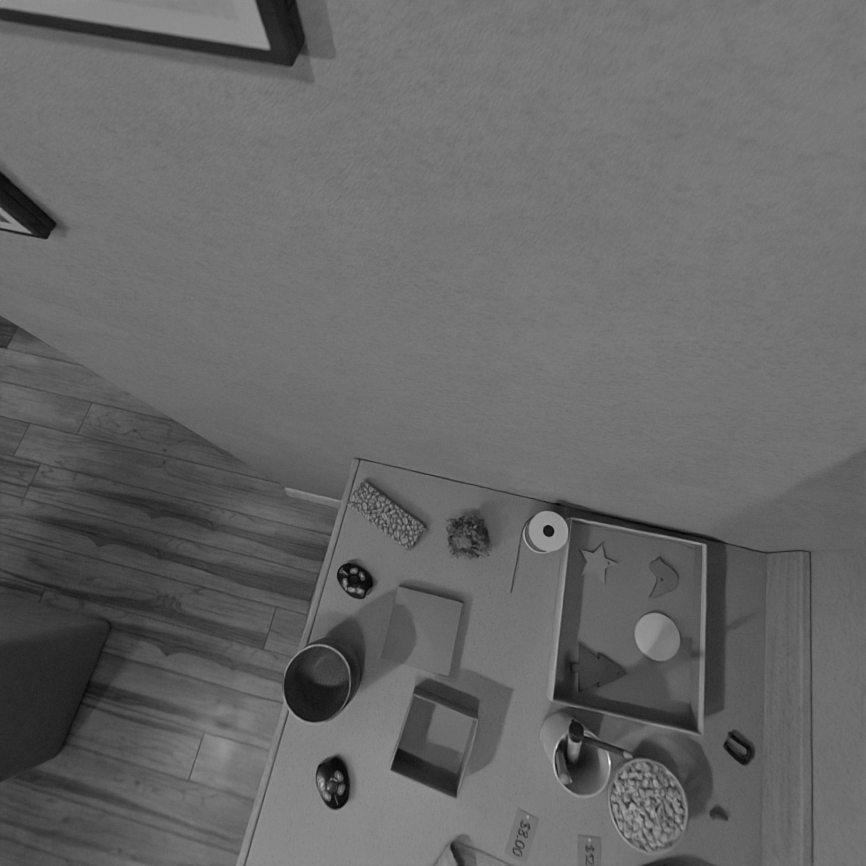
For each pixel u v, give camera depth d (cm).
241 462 152.8
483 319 27.8
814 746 55.0
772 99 13.4
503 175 18.0
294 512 147.6
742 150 14.9
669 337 25.1
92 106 19.6
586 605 66.4
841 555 56.9
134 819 124.0
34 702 115.3
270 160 20.0
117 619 139.1
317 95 16.6
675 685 63.1
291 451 82.8
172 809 124.5
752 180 15.8
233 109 18.0
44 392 161.8
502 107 15.5
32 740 117.3
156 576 142.6
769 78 12.9
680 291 21.6
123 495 150.3
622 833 56.1
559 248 20.9
